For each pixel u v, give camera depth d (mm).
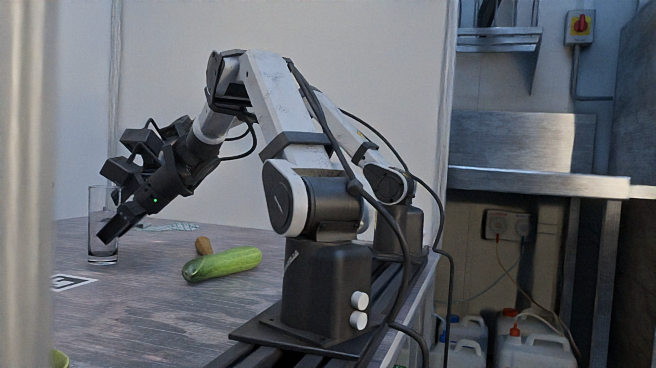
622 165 1760
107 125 1551
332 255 471
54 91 111
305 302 489
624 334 1639
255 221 1445
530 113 2114
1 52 98
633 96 1688
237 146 1452
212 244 1169
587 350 2113
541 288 2155
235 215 1463
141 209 885
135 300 717
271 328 500
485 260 2217
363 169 920
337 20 1350
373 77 1329
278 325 499
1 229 101
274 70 622
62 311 654
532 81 2033
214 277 871
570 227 2030
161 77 1515
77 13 1408
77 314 645
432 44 1281
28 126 106
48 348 114
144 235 1235
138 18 1529
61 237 1150
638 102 1626
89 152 1489
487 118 2165
